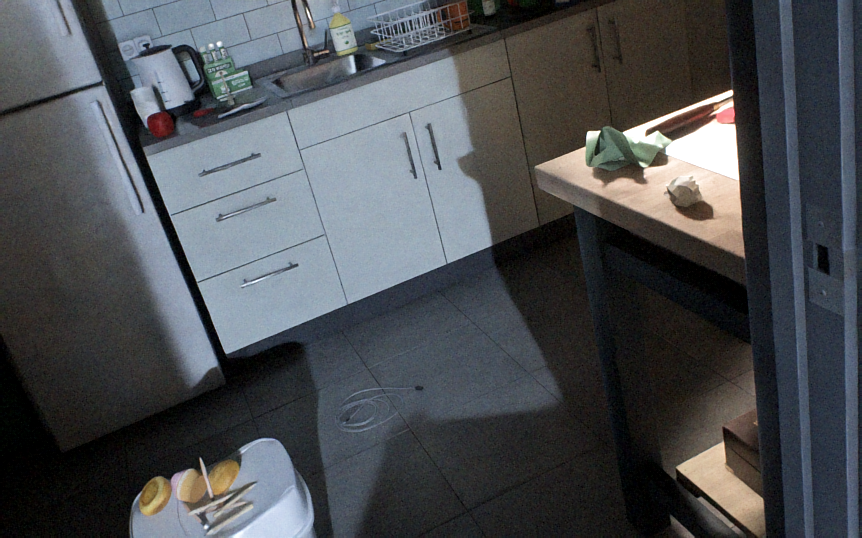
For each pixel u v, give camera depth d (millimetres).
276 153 2571
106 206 2376
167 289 2521
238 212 2539
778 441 863
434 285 3016
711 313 1218
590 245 1483
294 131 2572
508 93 2820
